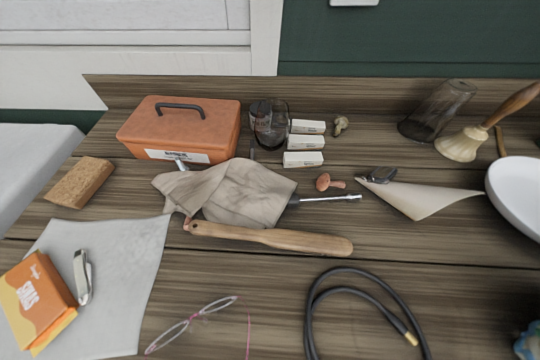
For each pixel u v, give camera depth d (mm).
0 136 479
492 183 354
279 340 241
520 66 394
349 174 390
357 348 235
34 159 431
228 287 276
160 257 301
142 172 403
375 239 313
